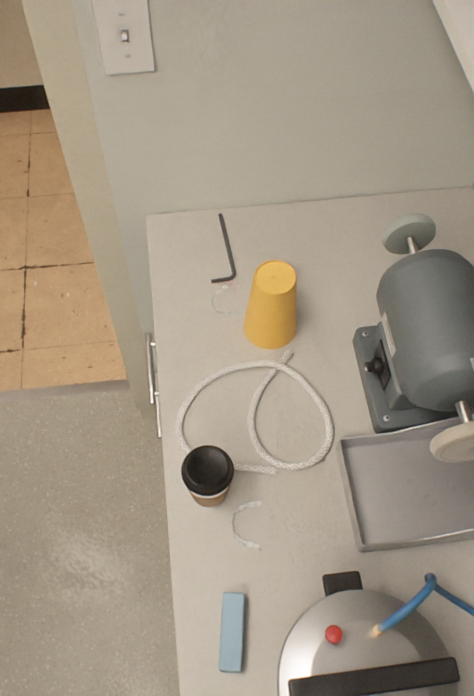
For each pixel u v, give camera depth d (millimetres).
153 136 1011
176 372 1007
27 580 1688
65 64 887
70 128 980
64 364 1987
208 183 1111
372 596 725
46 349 2011
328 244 1128
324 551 881
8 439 1871
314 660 687
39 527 1753
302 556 878
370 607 717
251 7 849
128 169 1063
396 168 1135
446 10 687
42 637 1624
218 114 990
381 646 694
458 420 913
